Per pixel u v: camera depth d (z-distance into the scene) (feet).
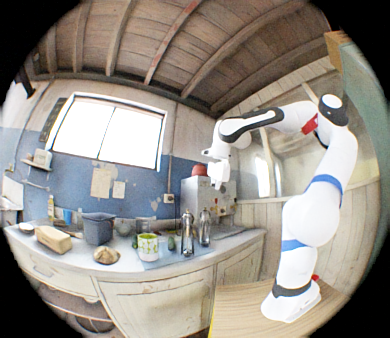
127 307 0.546
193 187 2.725
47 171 1.267
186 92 3.590
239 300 0.678
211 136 4.635
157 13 0.913
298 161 8.500
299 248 0.555
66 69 1.262
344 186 0.374
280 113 0.949
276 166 9.154
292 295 0.300
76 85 1.819
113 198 2.313
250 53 2.108
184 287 1.076
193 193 2.685
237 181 4.958
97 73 2.163
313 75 1.383
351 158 0.342
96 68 2.022
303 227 0.413
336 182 0.402
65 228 1.057
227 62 2.601
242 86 3.262
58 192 1.427
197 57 2.506
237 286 0.966
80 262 0.540
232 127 1.226
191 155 3.875
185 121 4.055
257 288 0.818
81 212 1.714
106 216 1.703
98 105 2.674
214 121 4.994
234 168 5.023
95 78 2.173
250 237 2.036
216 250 1.590
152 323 0.536
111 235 1.541
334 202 0.326
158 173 3.123
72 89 1.740
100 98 2.537
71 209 1.580
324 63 0.864
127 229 1.916
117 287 0.651
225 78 3.255
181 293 1.017
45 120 1.178
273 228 2.314
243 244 1.787
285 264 0.536
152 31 1.466
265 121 1.041
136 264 0.971
